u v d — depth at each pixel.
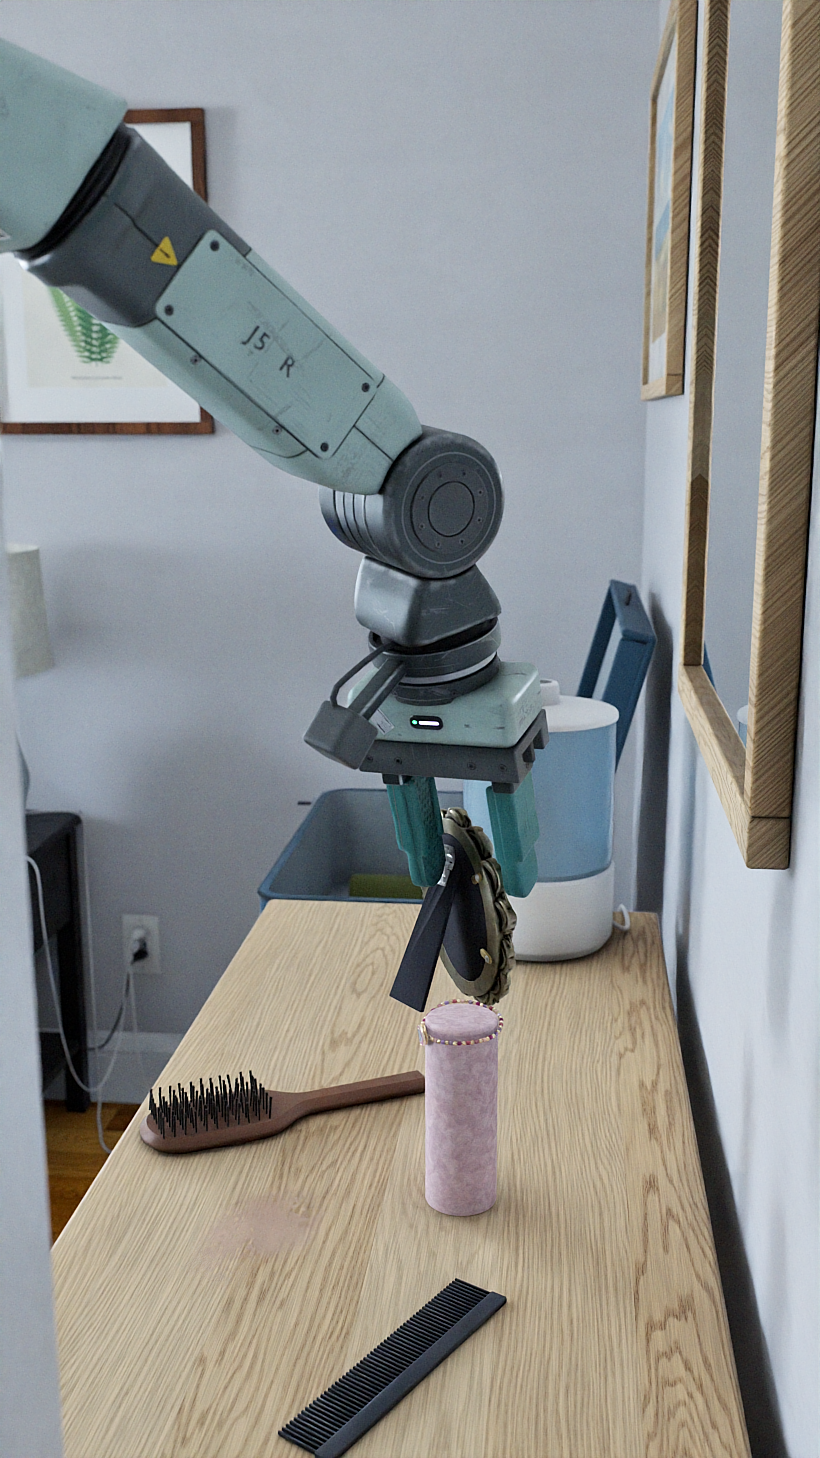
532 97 2.250
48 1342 0.399
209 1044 1.211
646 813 2.119
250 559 2.459
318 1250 0.910
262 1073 1.157
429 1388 0.780
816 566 0.714
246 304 0.601
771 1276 0.812
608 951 1.421
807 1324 0.694
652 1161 1.019
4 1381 0.370
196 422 2.396
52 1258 0.902
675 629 1.630
